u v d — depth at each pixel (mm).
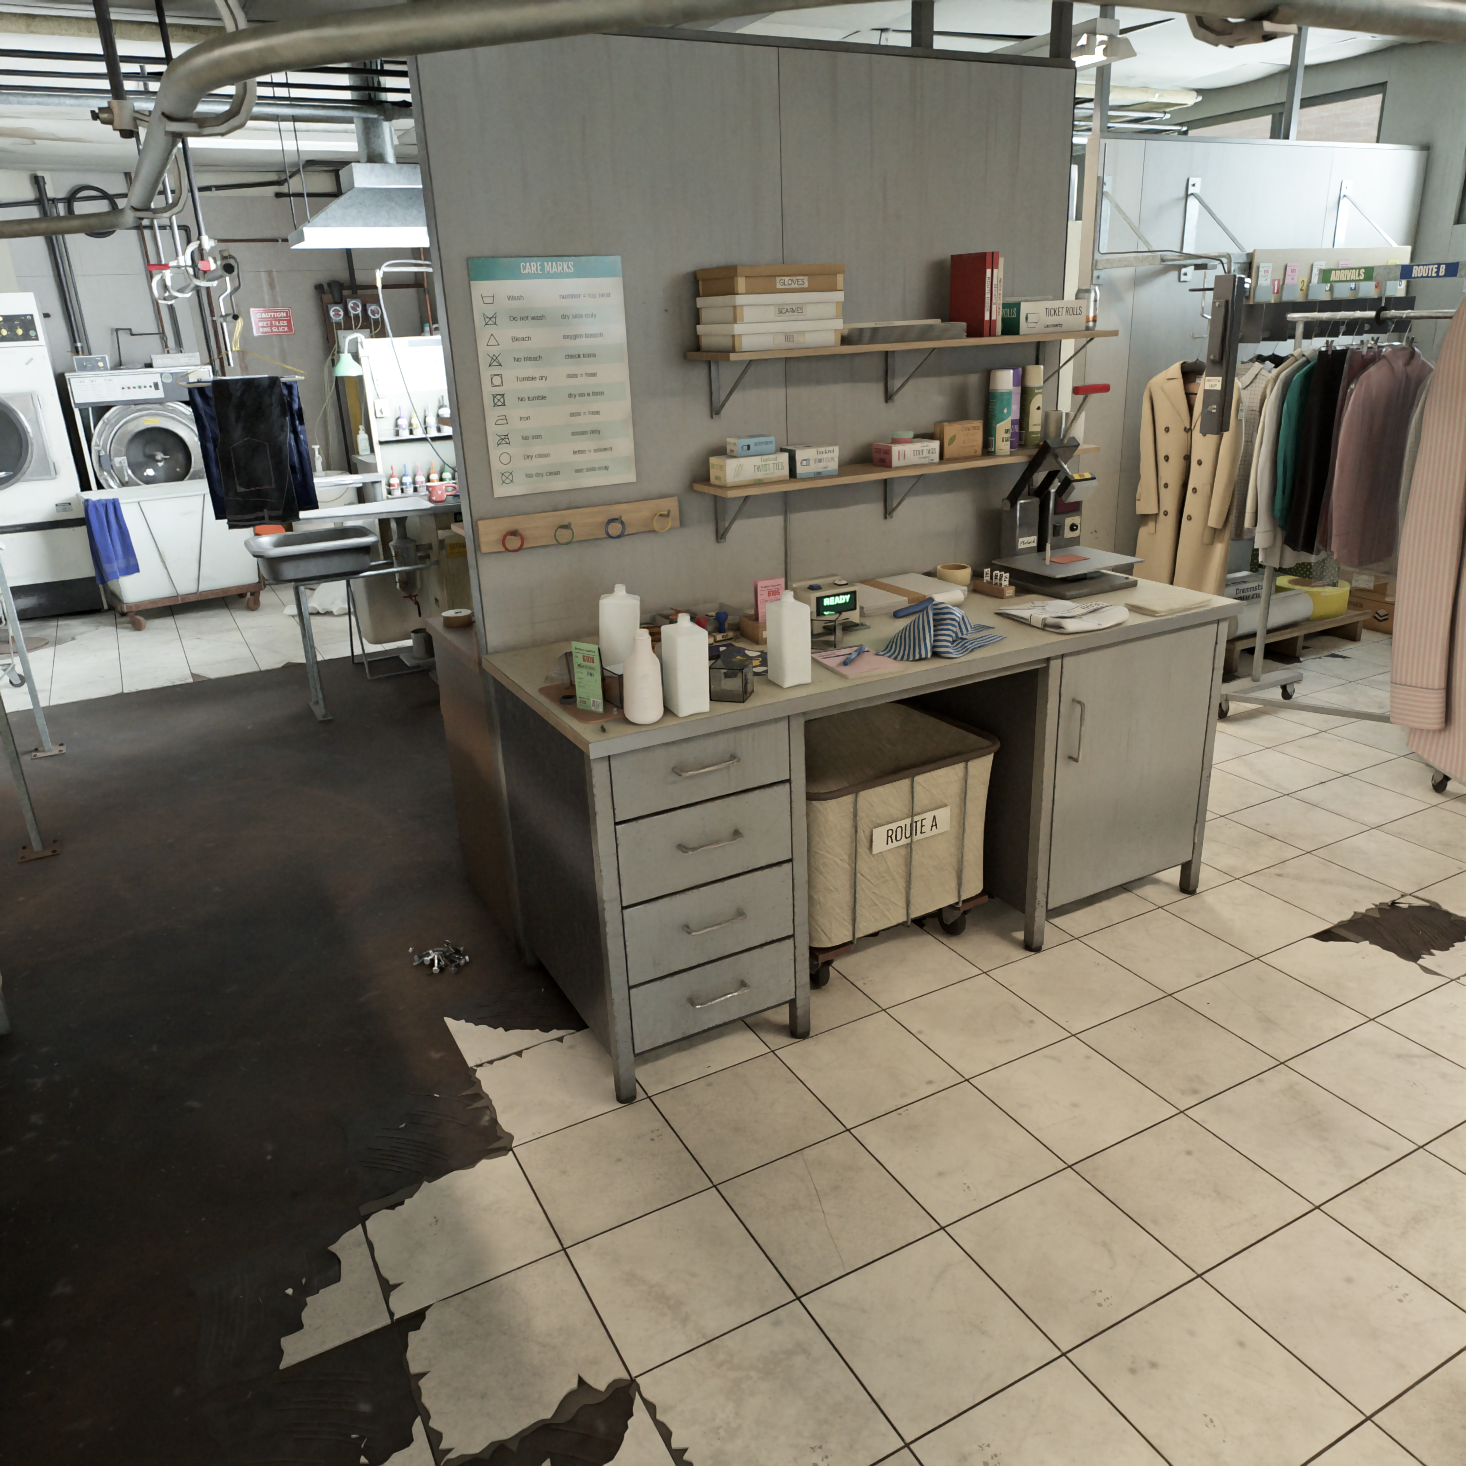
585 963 2628
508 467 2768
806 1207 2274
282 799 4366
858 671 2592
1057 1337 1967
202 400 3841
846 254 3041
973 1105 2543
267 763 4737
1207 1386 1867
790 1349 1965
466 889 3612
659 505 2970
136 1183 2417
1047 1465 1752
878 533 3352
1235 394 4623
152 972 3216
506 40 828
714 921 2567
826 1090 2612
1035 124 3205
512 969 3163
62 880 3787
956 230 3181
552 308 2708
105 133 6267
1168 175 4875
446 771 4571
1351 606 5980
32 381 6913
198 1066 2795
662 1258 2167
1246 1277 2070
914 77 2987
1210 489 4831
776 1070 2688
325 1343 2016
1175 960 3063
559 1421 1860
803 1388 1893
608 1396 1900
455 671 3244
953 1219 2230
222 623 7054
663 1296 2083
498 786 3048
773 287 2725
